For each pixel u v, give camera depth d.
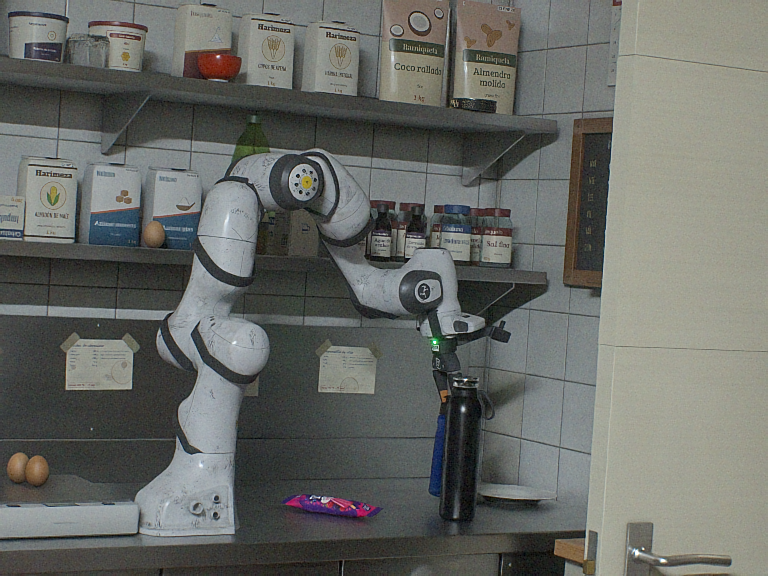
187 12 3.495
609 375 2.373
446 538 3.238
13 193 3.498
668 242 2.398
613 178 2.386
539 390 3.923
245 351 3.047
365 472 3.932
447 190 4.035
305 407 3.866
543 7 3.975
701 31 2.406
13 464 3.118
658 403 2.404
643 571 2.401
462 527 3.336
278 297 3.821
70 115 3.552
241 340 3.047
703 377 2.439
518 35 3.951
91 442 3.588
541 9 3.981
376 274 3.453
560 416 3.851
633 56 2.358
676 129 2.394
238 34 3.737
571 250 3.809
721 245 2.442
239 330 3.055
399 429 3.997
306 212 3.572
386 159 3.944
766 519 2.506
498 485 3.825
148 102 3.638
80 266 3.581
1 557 2.795
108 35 3.388
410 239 3.728
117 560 2.899
